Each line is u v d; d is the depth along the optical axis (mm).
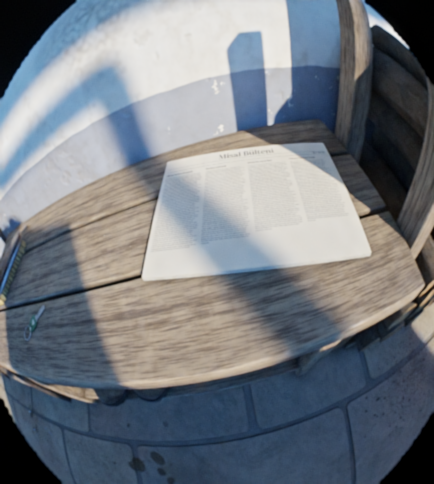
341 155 335
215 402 561
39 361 217
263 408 531
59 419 539
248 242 256
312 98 377
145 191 352
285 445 461
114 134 372
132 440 518
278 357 195
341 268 225
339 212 256
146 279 258
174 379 198
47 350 226
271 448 465
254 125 413
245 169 326
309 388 533
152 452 491
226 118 395
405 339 513
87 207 367
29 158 333
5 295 292
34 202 416
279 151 338
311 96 374
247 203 288
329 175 293
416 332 507
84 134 352
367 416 436
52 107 284
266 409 528
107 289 263
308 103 385
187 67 314
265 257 242
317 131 369
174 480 439
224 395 568
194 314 229
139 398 514
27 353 224
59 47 201
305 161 316
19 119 256
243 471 440
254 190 299
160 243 278
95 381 201
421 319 521
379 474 271
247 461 455
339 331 191
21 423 457
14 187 360
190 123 391
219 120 396
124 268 276
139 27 242
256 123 410
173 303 239
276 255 241
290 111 397
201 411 552
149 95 336
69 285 278
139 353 214
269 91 364
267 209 277
